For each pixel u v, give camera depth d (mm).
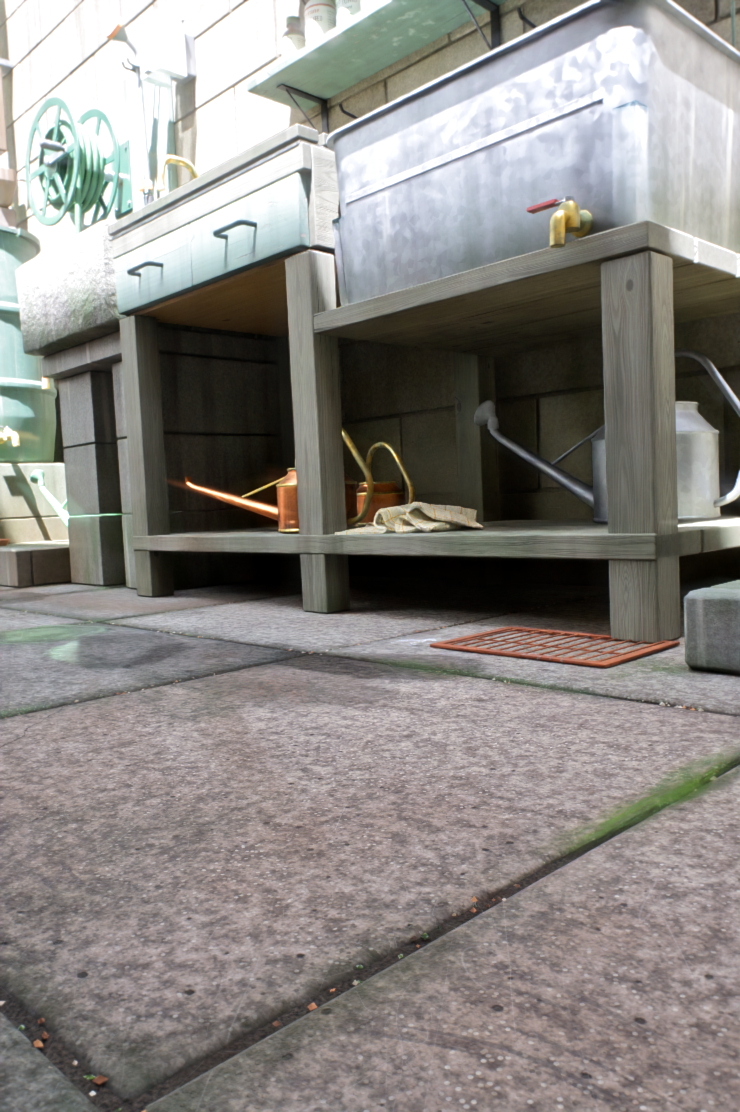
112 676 1054
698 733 696
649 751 655
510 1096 286
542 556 1193
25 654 1249
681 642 1102
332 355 1530
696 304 1396
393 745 702
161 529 1978
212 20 2537
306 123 2285
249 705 865
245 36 2434
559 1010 333
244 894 446
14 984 372
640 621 1098
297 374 1538
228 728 780
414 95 1308
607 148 1106
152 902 442
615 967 361
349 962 376
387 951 387
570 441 1790
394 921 411
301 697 890
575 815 533
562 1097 285
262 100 2405
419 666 1030
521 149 1194
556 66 1141
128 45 2650
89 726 810
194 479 2135
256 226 1575
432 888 444
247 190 1590
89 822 560
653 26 1089
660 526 1078
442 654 1093
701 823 510
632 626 1106
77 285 2071
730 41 1496
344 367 2253
